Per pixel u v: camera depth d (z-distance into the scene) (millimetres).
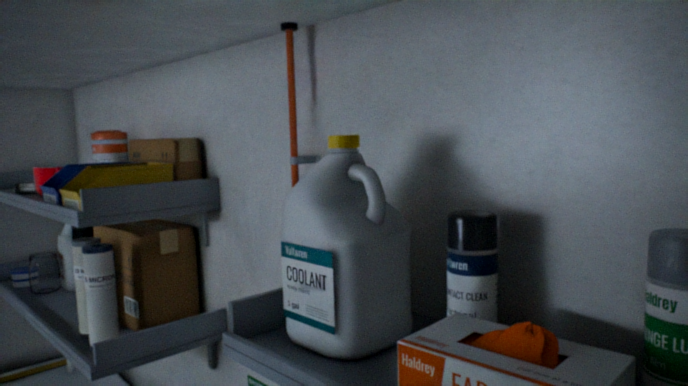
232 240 1278
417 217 851
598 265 649
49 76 1627
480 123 750
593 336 662
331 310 677
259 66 1127
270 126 1119
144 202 1170
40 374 1878
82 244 1286
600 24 621
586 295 663
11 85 1842
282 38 1061
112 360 1142
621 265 629
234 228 1266
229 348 750
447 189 802
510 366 493
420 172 837
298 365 646
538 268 707
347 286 671
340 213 693
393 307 719
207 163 1331
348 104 941
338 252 668
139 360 1184
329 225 676
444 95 790
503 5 707
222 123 1260
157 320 1321
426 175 829
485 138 746
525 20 687
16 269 1840
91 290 1210
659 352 515
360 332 682
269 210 1152
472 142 763
